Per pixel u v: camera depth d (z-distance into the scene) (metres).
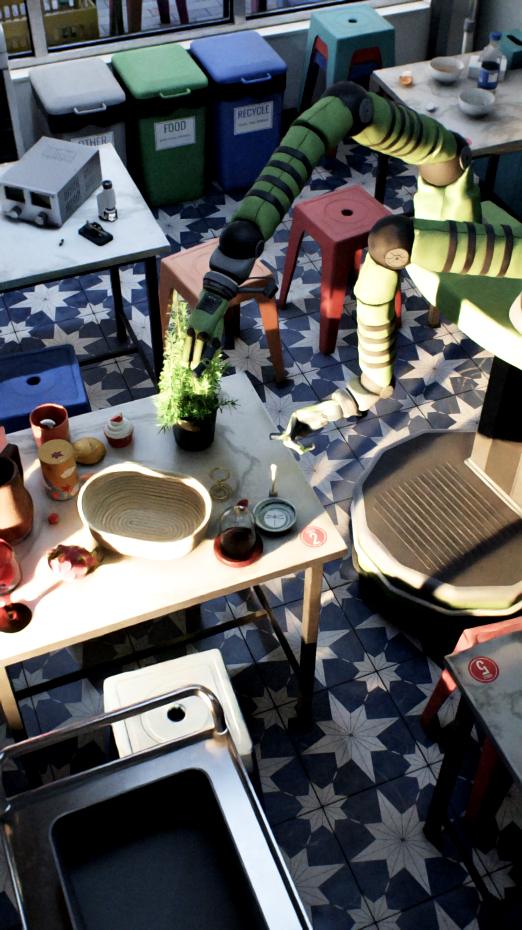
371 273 1.988
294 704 2.741
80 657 2.835
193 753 1.802
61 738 1.729
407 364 3.681
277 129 4.304
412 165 4.602
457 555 2.753
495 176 4.303
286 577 3.028
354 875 2.431
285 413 3.503
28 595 2.068
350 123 1.920
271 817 2.526
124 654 2.843
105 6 5.719
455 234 1.928
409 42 4.740
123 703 2.233
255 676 2.798
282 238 4.208
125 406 2.446
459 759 2.202
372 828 2.509
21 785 2.578
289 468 2.312
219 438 2.375
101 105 3.913
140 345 3.510
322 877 2.427
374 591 2.878
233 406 2.267
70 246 2.889
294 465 2.319
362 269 2.019
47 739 1.723
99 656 2.838
